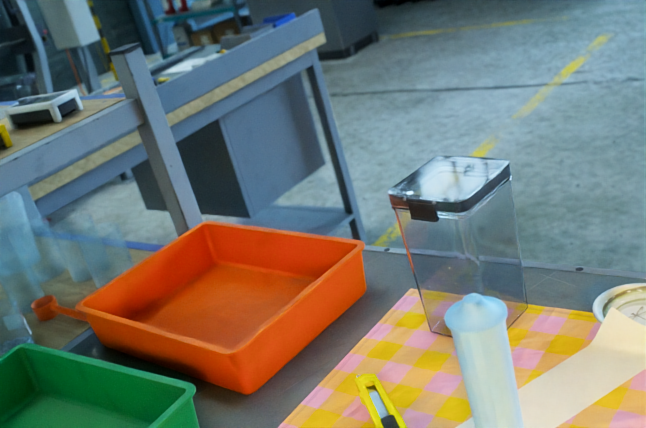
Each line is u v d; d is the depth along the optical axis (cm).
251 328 106.7
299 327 97.7
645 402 74.9
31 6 807.8
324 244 110.4
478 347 63.0
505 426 66.3
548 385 80.7
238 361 90.4
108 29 881.8
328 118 284.8
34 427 98.5
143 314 118.9
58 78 836.2
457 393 83.5
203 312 114.6
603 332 83.9
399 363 91.1
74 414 98.8
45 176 194.2
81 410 99.2
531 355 86.0
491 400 65.1
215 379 95.8
